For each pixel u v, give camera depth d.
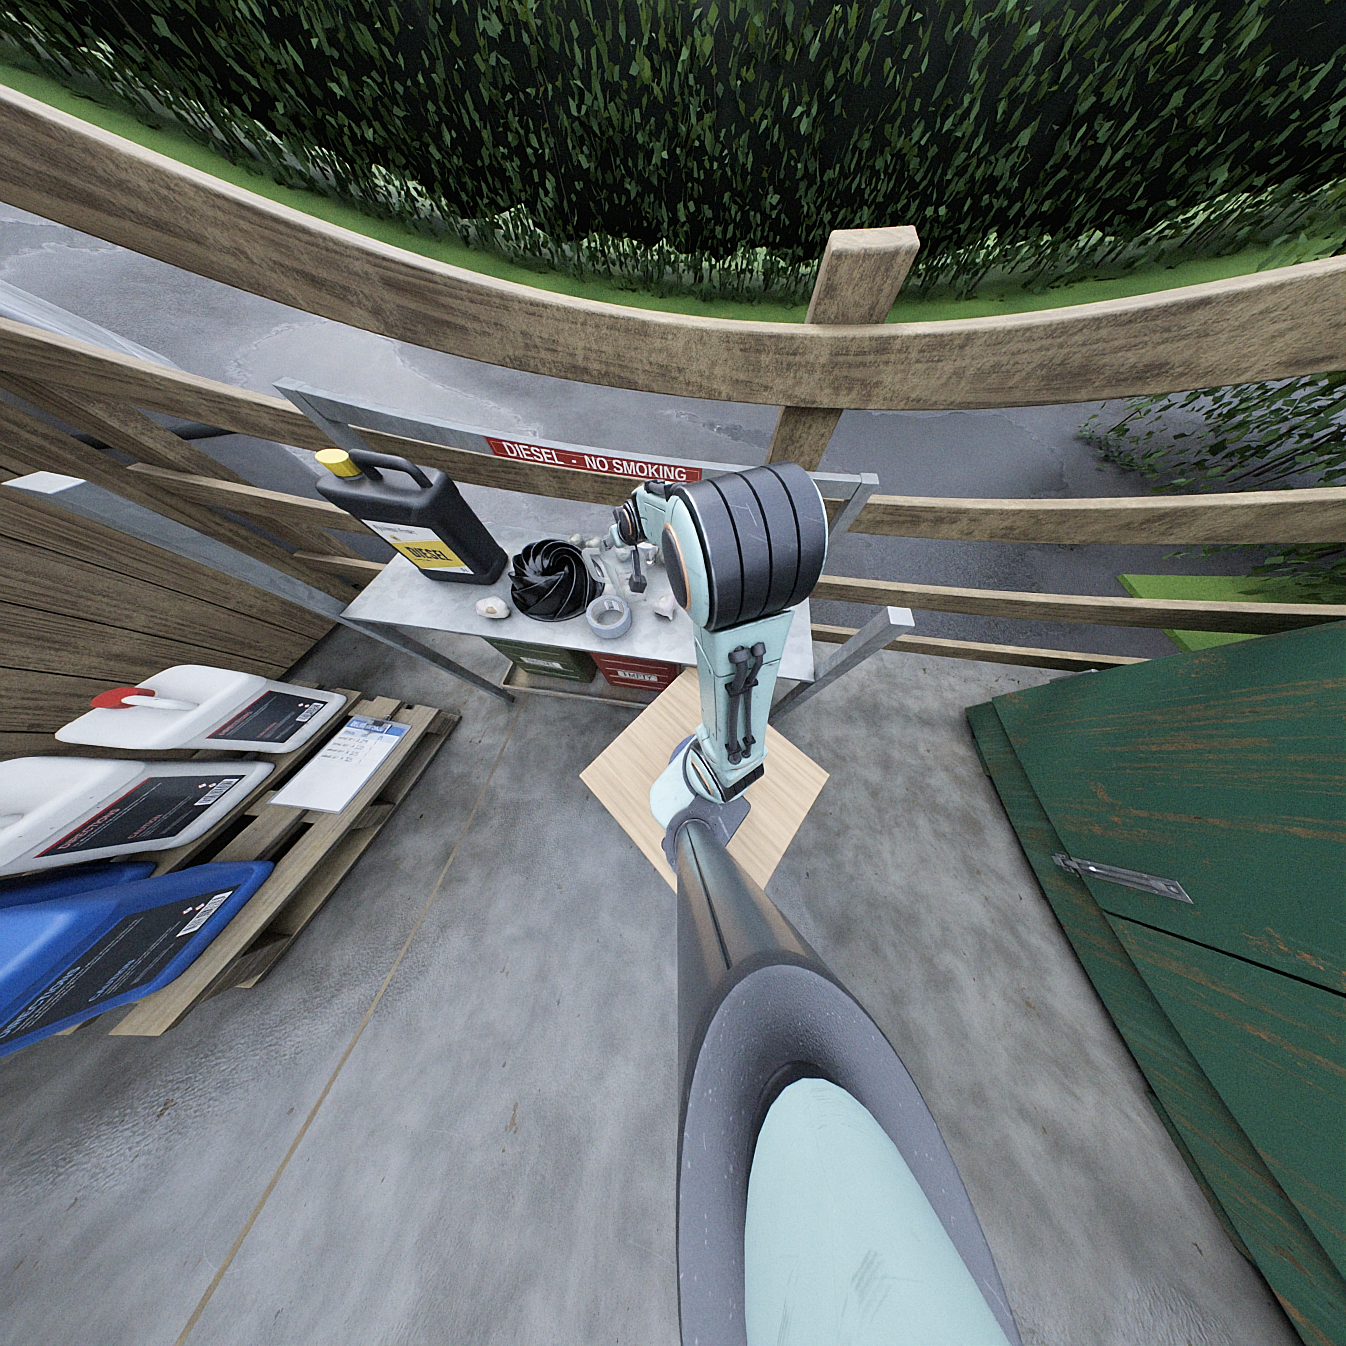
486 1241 0.852
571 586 0.716
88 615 1.088
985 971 1.062
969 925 1.107
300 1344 0.831
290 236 0.560
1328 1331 0.860
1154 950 0.935
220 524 1.241
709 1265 0.059
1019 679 1.557
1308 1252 0.858
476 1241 0.852
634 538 0.362
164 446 1.056
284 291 0.615
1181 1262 0.915
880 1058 0.067
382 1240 0.859
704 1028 0.068
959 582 1.856
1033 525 0.766
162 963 0.899
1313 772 0.786
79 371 0.846
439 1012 0.978
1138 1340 0.874
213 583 1.237
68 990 0.814
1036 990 1.057
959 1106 0.950
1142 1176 0.950
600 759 0.627
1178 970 0.908
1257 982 0.833
